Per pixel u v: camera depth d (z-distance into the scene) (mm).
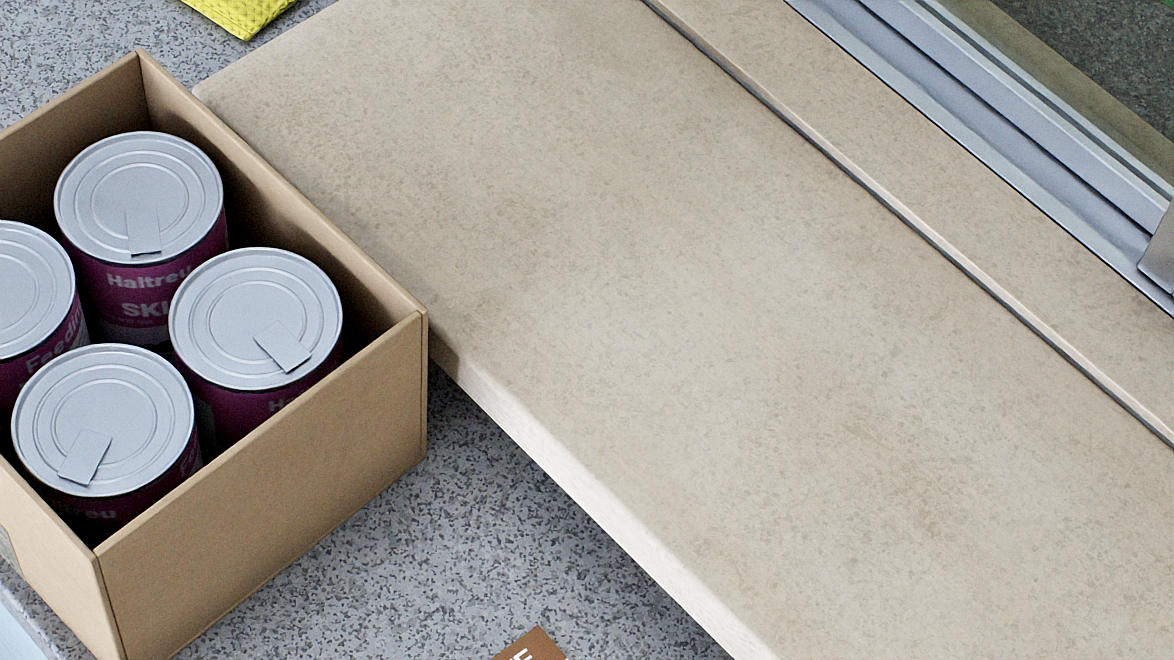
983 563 875
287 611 911
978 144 1000
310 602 914
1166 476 909
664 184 977
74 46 1085
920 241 971
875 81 1017
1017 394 927
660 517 874
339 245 875
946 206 976
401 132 981
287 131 975
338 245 876
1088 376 948
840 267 958
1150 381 929
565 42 1023
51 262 874
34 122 894
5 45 1081
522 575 931
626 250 953
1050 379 933
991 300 955
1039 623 861
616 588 932
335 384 834
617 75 1014
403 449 934
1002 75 998
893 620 856
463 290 932
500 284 936
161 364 849
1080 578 875
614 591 931
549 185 971
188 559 839
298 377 848
